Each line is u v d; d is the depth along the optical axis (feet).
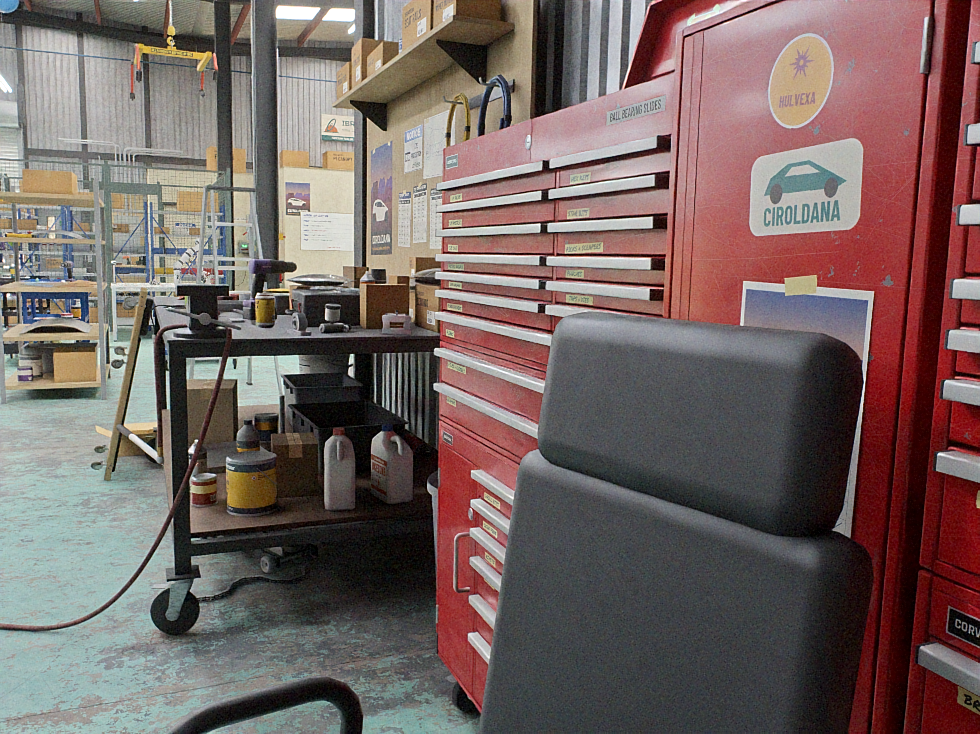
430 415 13.628
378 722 7.216
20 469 15.102
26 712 7.243
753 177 3.296
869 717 2.852
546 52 10.157
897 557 2.721
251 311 10.791
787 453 2.502
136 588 9.938
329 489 9.591
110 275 39.837
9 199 22.279
